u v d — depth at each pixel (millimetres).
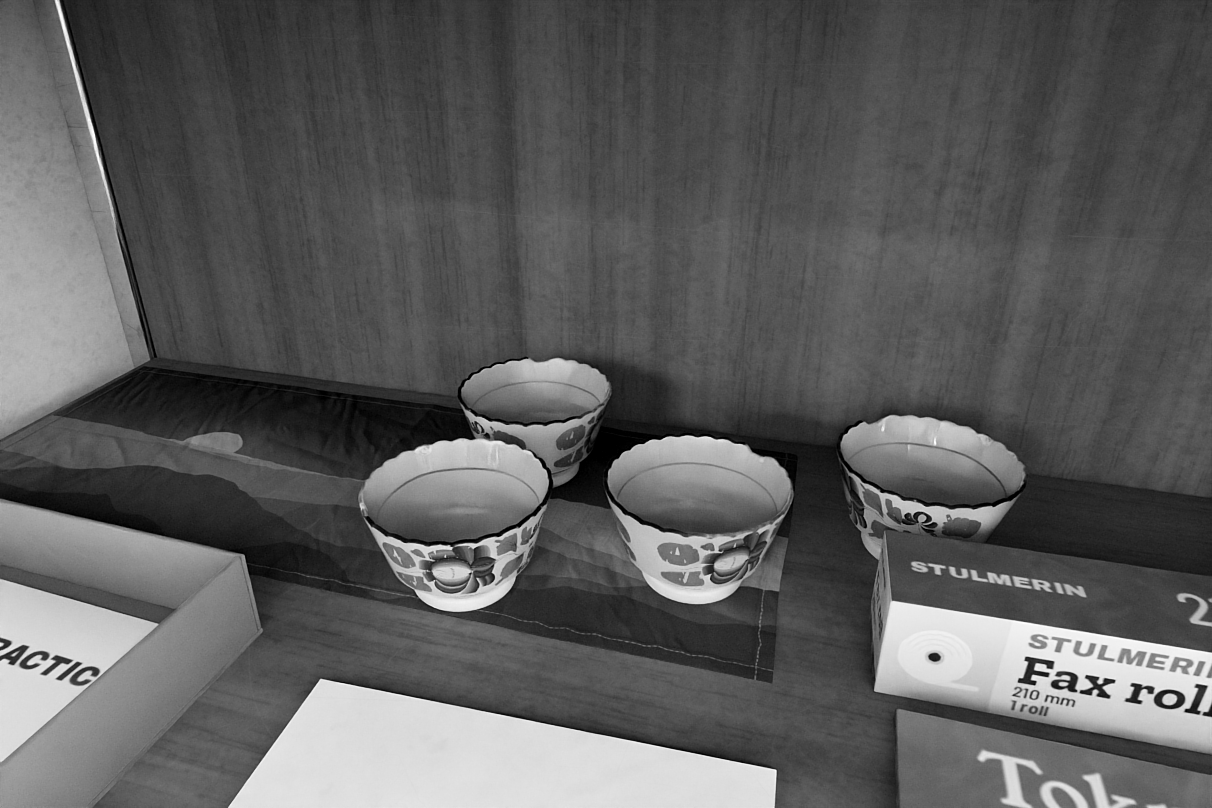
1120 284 492
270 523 503
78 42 618
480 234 594
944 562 383
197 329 707
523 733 355
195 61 598
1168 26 432
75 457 574
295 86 585
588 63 522
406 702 371
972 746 339
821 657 403
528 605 436
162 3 586
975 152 483
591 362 614
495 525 470
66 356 674
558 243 581
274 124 602
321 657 404
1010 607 355
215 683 389
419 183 590
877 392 563
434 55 548
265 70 586
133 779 342
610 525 500
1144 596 362
